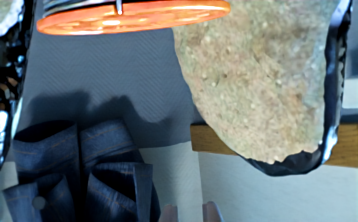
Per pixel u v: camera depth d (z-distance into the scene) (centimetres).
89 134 129.4
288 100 32.1
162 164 137.6
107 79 135.9
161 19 29.1
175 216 19.0
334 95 32.1
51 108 133.8
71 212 124.0
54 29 28.5
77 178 128.1
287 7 31.6
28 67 133.1
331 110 32.1
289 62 31.7
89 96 135.2
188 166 138.6
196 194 138.8
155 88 137.6
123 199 122.9
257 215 113.2
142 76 137.2
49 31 28.6
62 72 134.3
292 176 99.6
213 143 126.0
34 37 133.4
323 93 32.0
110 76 136.0
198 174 139.0
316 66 31.8
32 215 117.2
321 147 32.1
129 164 127.0
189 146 138.7
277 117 32.5
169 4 25.3
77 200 128.2
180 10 26.4
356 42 80.3
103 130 129.3
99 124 129.3
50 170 123.6
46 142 122.7
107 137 129.2
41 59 133.6
